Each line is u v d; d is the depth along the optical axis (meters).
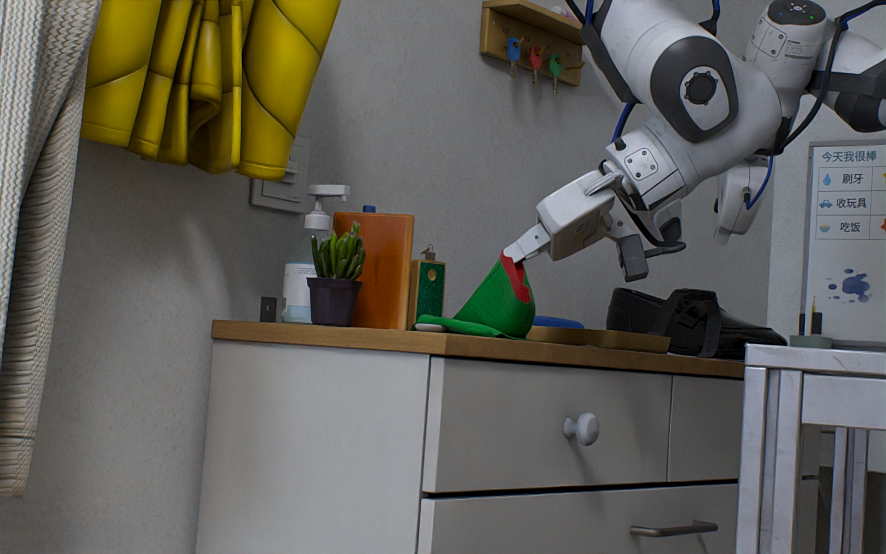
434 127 1.864
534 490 2.023
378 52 1.775
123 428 1.462
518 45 1.952
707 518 1.787
